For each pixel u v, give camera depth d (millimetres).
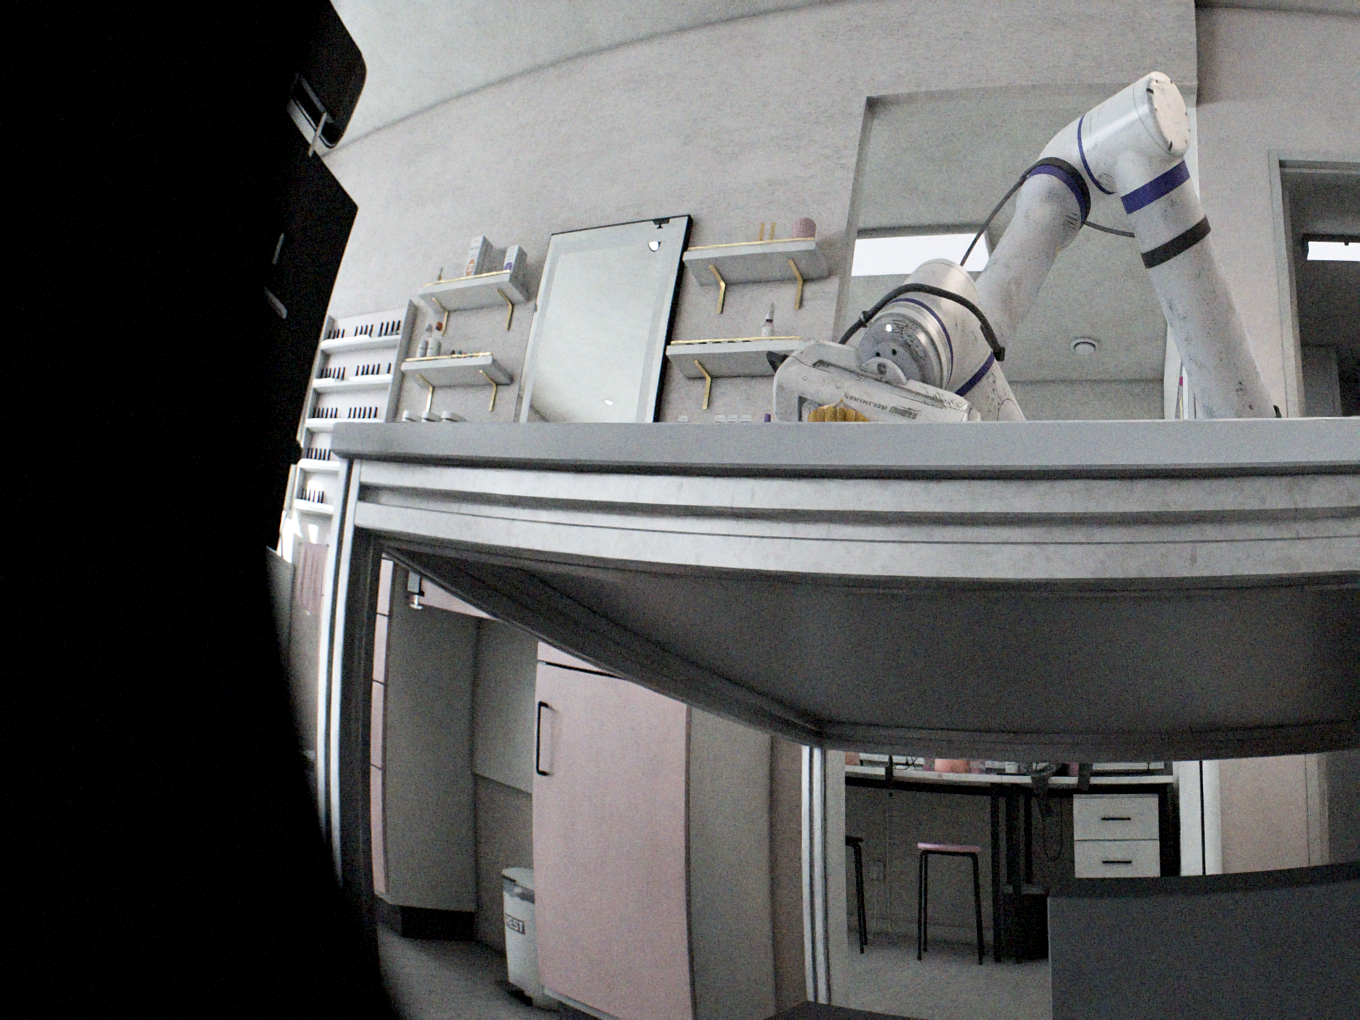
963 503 432
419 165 2398
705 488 423
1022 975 3299
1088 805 3839
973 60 2577
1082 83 2568
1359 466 445
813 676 1039
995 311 1192
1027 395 5093
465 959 1372
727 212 2374
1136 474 441
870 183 3484
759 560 414
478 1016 1076
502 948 1608
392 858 1266
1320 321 4654
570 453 411
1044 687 1061
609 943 1308
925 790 4277
